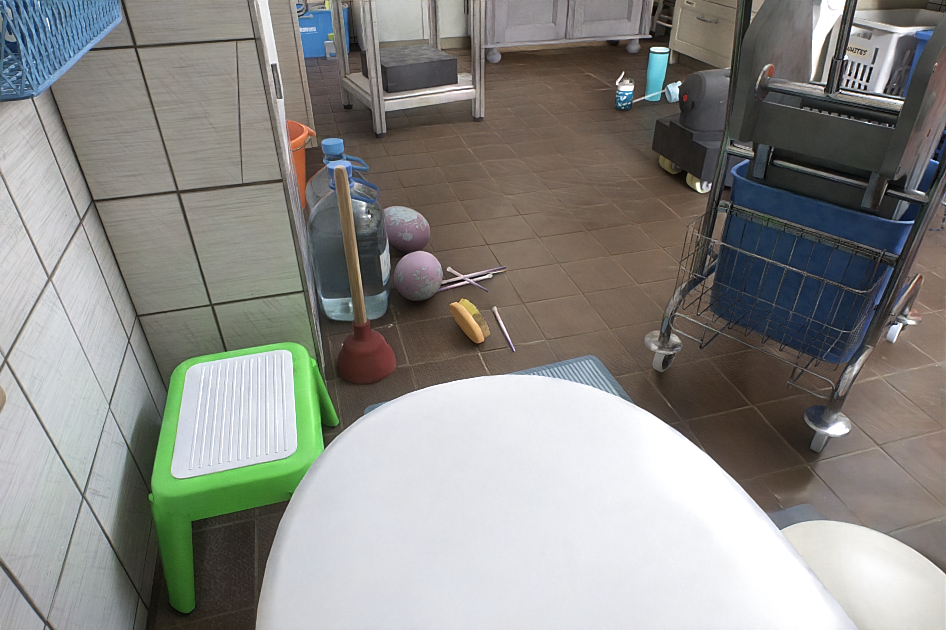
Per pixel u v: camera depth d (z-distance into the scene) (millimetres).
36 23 474
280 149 934
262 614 399
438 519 448
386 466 491
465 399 557
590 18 3524
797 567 420
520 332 1390
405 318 1437
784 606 394
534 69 3384
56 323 719
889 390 1223
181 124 876
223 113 884
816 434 1053
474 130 2539
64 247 777
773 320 1143
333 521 450
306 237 1542
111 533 774
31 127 736
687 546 429
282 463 803
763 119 944
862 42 2218
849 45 2275
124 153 876
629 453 501
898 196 900
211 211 956
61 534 647
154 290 1001
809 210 1009
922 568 585
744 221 1097
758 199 1061
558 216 1875
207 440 835
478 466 489
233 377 941
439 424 529
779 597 399
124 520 823
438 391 568
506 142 2419
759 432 1132
